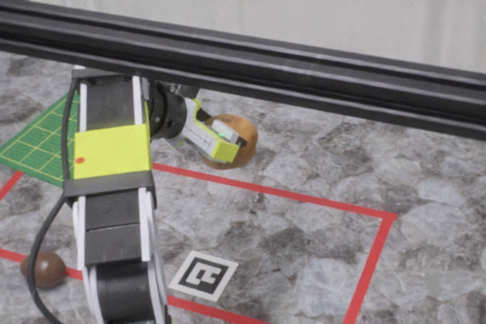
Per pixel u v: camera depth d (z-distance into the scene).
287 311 1.274
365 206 1.431
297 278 1.322
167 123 0.993
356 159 1.524
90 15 0.389
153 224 0.740
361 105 0.343
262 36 1.645
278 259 1.355
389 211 1.418
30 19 0.391
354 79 0.336
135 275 0.747
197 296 1.310
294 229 1.403
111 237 0.721
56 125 1.667
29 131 1.660
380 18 1.513
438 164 1.497
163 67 0.374
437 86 0.328
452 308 1.254
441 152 1.520
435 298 1.271
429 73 0.335
